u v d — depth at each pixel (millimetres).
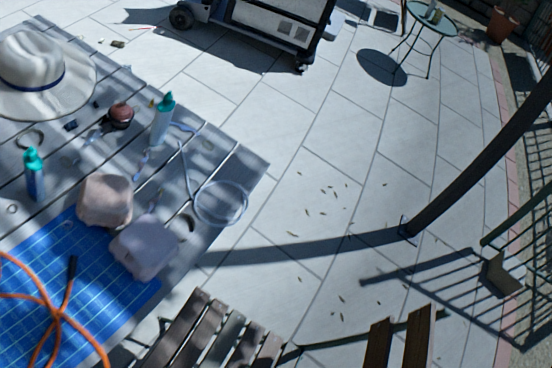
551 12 1466
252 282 1090
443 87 1701
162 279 559
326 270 1051
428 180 1221
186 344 653
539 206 815
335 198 1295
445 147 1339
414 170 1291
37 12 2691
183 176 730
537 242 690
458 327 646
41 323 512
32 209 697
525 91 1472
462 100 1573
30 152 627
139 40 2353
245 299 1044
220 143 789
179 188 708
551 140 1064
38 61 901
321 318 909
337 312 906
